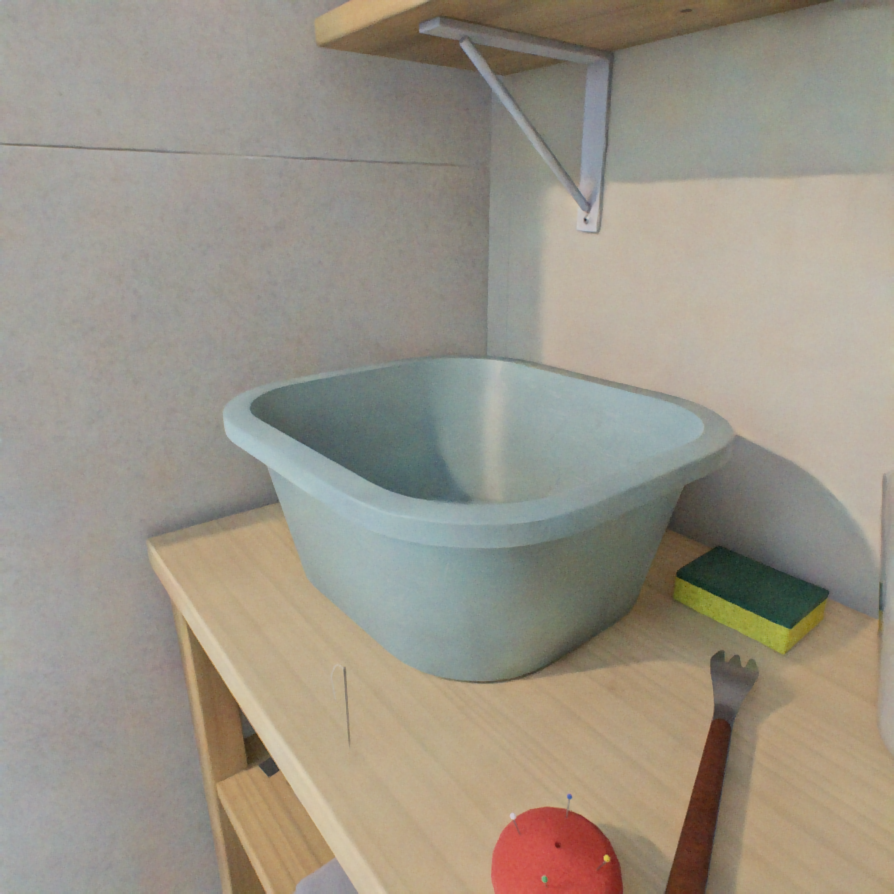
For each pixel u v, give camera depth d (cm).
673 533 54.7
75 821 59.1
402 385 57.4
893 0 37.7
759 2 40.0
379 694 36.7
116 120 46.0
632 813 29.4
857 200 41.3
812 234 43.9
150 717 60.8
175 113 48.1
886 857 27.4
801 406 46.9
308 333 59.6
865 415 43.7
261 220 54.2
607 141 55.1
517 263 66.9
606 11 41.8
